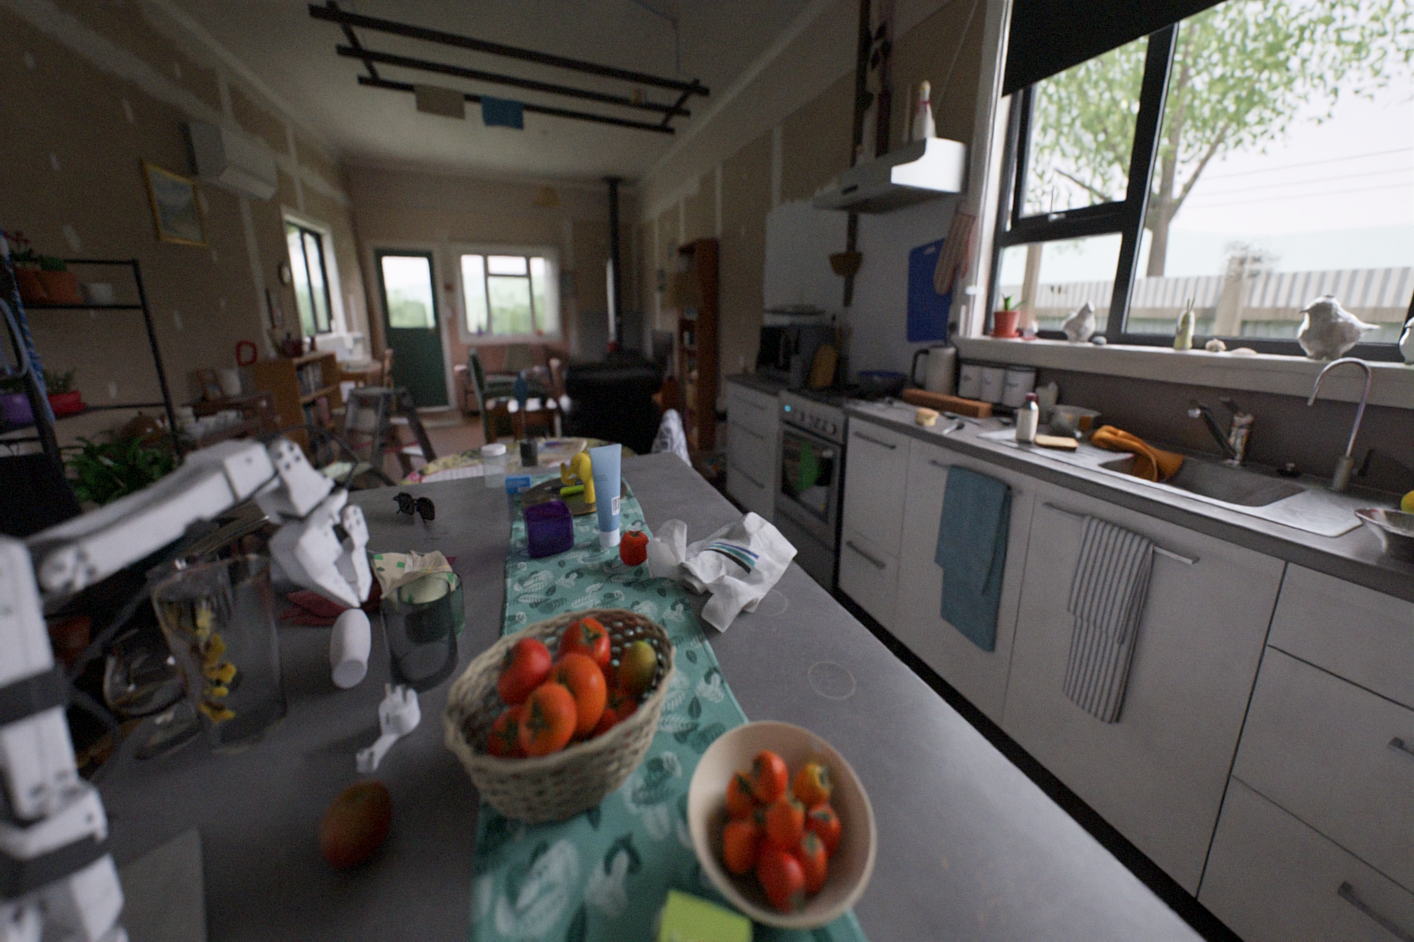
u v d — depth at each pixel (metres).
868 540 2.121
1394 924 0.850
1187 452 1.467
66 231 2.276
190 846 0.404
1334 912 0.916
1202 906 1.269
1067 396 1.827
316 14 2.239
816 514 2.515
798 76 3.343
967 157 2.120
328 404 4.766
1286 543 0.924
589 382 3.897
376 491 1.219
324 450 4.332
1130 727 1.215
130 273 2.635
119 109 2.646
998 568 1.505
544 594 0.784
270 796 0.461
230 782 0.474
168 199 2.959
